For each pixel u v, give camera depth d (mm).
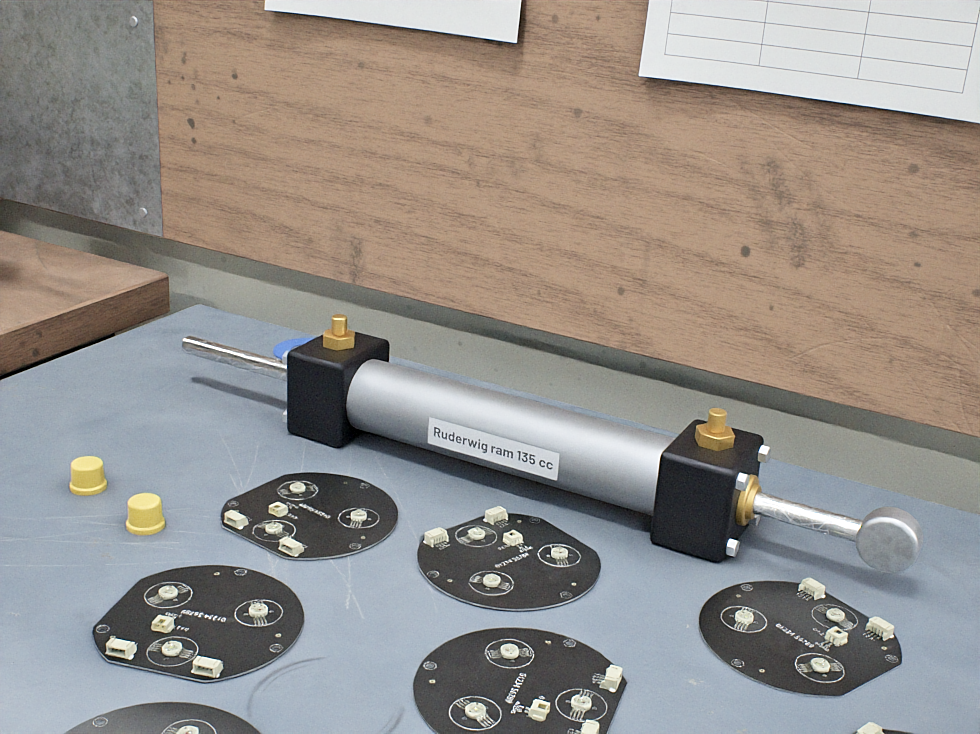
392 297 1022
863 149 746
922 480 849
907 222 746
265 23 931
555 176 852
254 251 1005
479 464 781
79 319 980
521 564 688
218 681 579
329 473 776
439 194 902
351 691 578
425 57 873
